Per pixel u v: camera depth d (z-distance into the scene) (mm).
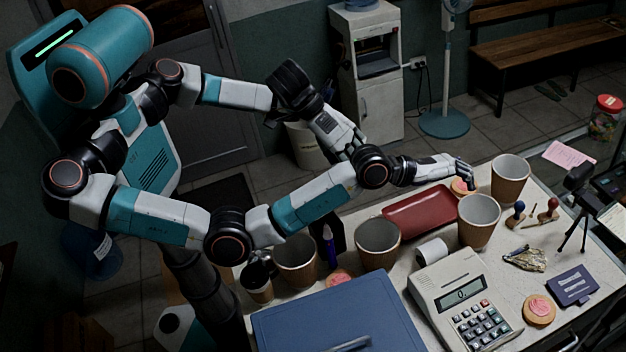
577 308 735
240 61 2329
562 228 894
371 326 733
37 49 689
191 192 2664
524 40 2653
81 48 610
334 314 766
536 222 926
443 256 855
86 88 632
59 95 652
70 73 611
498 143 2521
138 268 2246
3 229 1582
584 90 2809
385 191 2382
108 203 706
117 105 786
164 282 2137
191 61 2249
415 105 2938
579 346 1033
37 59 690
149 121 886
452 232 958
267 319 782
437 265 834
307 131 2398
